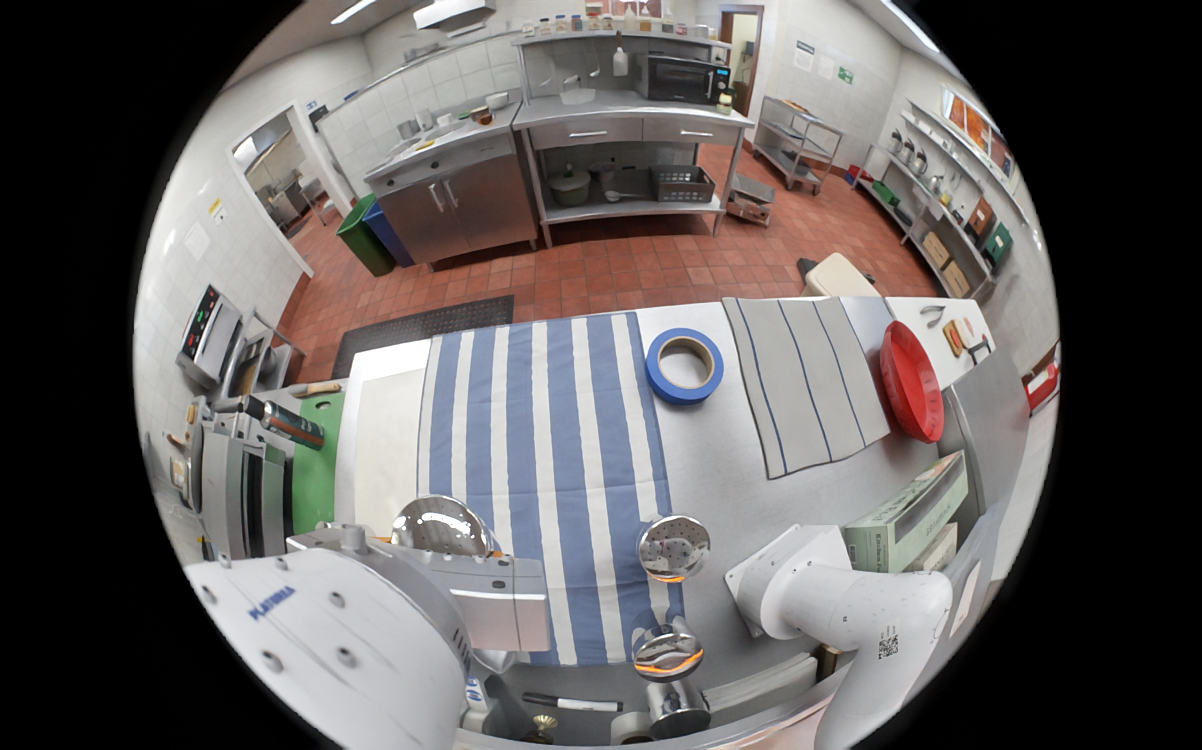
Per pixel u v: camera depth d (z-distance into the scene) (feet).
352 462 1.183
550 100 4.097
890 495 0.912
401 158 3.409
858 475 1.013
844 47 2.722
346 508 1.055
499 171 4.147
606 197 5.446
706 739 0.217
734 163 4.344
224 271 2.733
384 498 1.100
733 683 0.595
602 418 1.266
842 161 8.031
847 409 1.174
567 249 6.073
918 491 0.696
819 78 4.727
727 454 1.158
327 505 1.279
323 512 1.249
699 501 1.076
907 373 1.167
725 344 1.409
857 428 1.118
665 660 0.546
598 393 1.320
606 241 6.136
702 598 0.871
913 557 0.495
